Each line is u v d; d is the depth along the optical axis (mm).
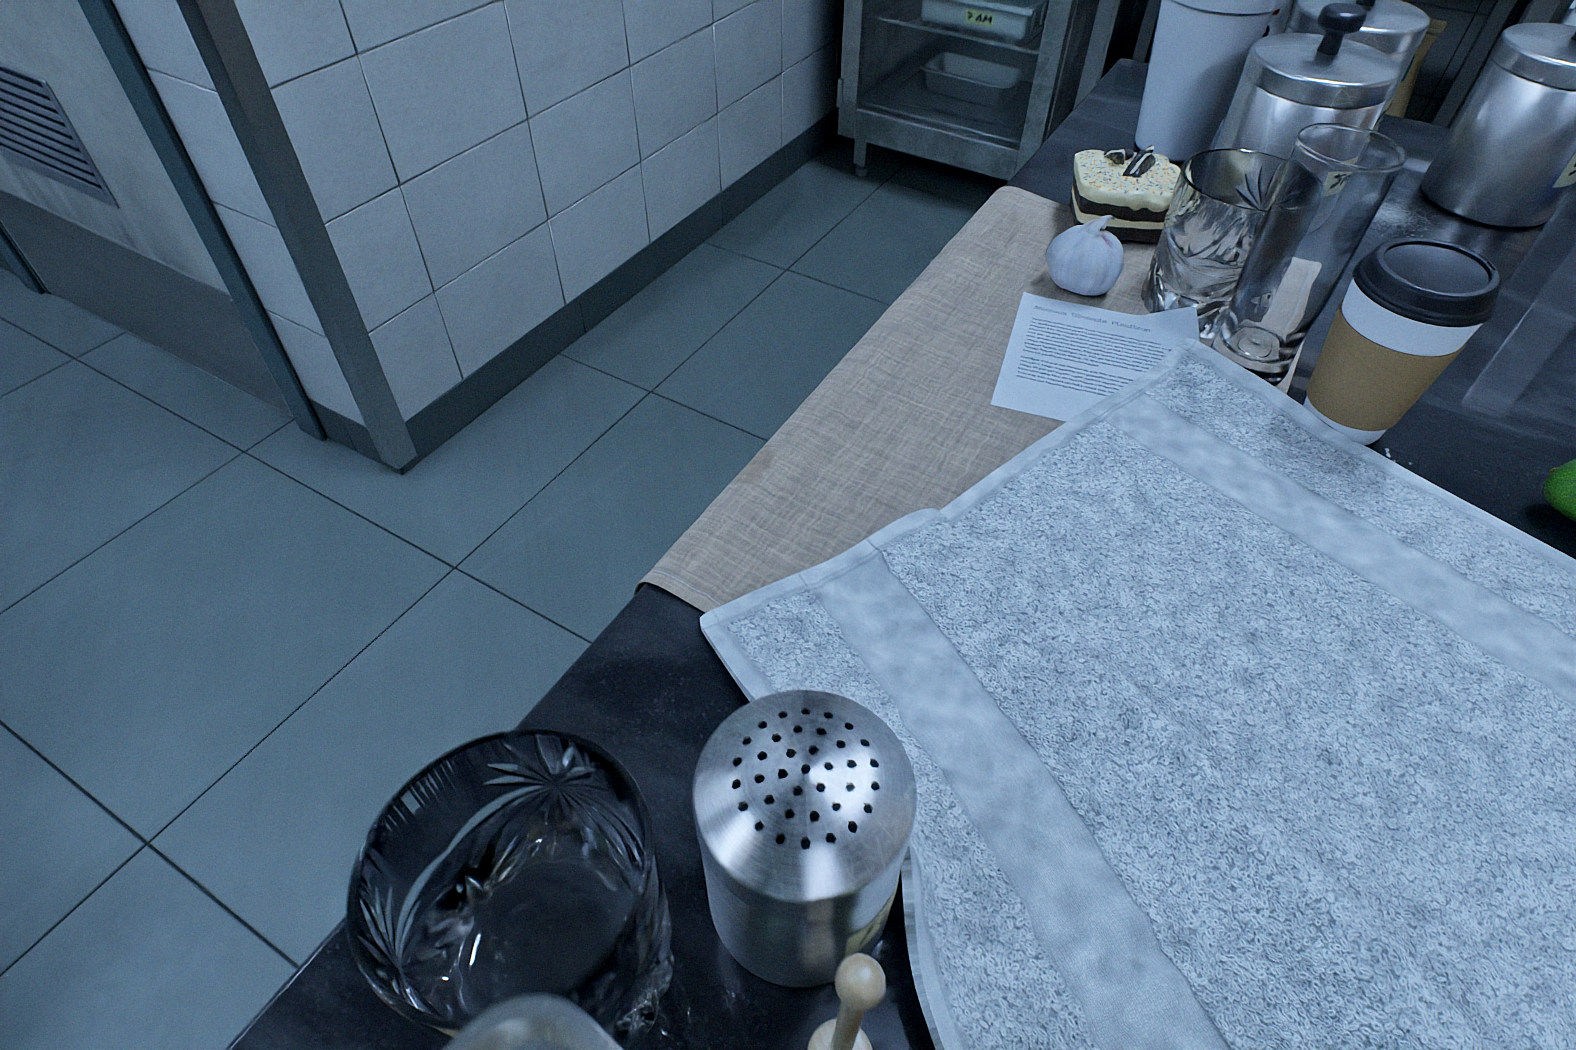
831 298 2144
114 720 1328
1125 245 661
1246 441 505
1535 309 615
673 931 322
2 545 1557
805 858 250
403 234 1490
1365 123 603
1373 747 375
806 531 456
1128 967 313
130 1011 1063
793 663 395
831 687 388
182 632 1439
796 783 261
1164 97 725
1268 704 388
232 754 1295
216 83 1184
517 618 1473
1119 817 349
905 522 441
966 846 341
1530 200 674
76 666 1391
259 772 1276
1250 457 495
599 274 1985
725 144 2225
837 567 434
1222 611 421
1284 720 383
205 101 1229
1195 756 352
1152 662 401
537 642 1441
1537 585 437
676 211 2151
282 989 306
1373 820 352
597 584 1526
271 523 1606
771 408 1857
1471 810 356
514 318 1801
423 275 1559
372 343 1519
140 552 1553
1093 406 524
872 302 2136
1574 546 462
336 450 1742
